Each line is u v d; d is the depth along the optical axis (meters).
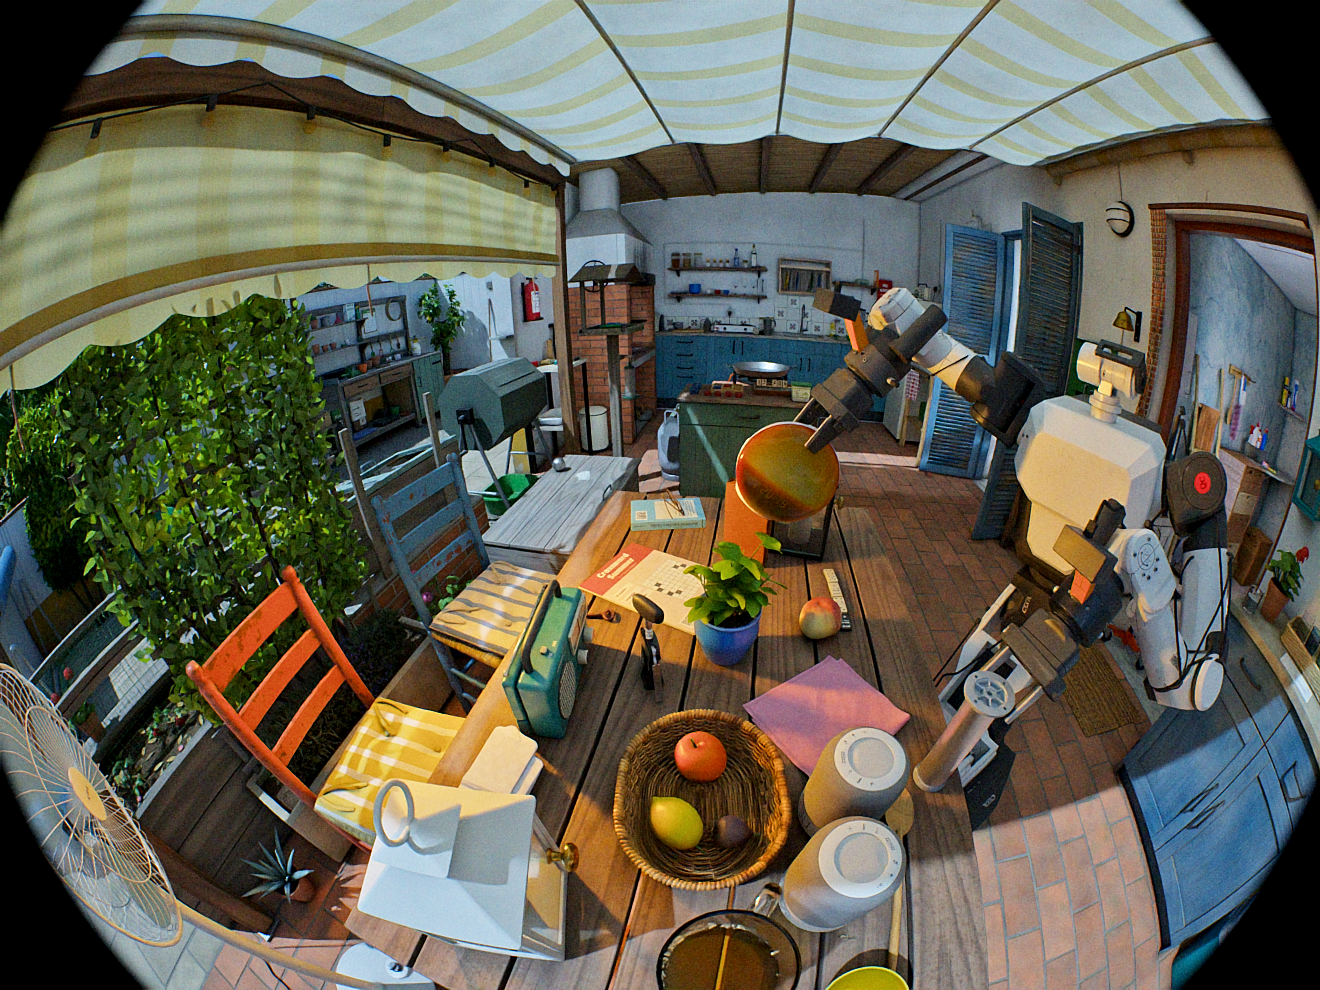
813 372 4.508
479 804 0.296
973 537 2.337
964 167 2.358
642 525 1.159
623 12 0.716
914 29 0.638
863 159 2.900
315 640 0.750
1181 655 0.245
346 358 4.105
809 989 0.242
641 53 0.982
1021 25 0.394
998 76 0.715
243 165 0.497
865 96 1.177
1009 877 0.657
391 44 0.579
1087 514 0.454
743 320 4.943
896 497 2.931
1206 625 0.236
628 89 1.274
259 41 0.272
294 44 0.373
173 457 0.564
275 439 0.880
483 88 1.005
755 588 0.670
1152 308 0.970
